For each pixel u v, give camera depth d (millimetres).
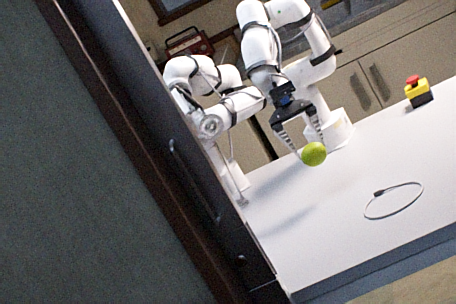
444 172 2830
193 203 2422
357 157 3252
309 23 3285
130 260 2381
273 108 5123
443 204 2662
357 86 5013
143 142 2303
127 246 2370
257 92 3519
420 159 2991
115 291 2410
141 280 2395
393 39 4959
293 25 3308
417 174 2909
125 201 2335
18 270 2416
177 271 2379
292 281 2708
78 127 2289
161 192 2307
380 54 4988
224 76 3565
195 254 2348
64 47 2220
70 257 2393
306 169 3384
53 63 2246
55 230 2374
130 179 2317
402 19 4924
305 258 2792
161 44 5651
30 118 2292
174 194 2334
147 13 5603
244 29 3217
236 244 2462
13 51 2246
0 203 2365
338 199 3034
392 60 4992
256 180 3531
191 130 2394
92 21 2320
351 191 3038
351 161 3248
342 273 2621
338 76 5041
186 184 2425
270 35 3213
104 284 2407
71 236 2375
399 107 3460
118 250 2376
